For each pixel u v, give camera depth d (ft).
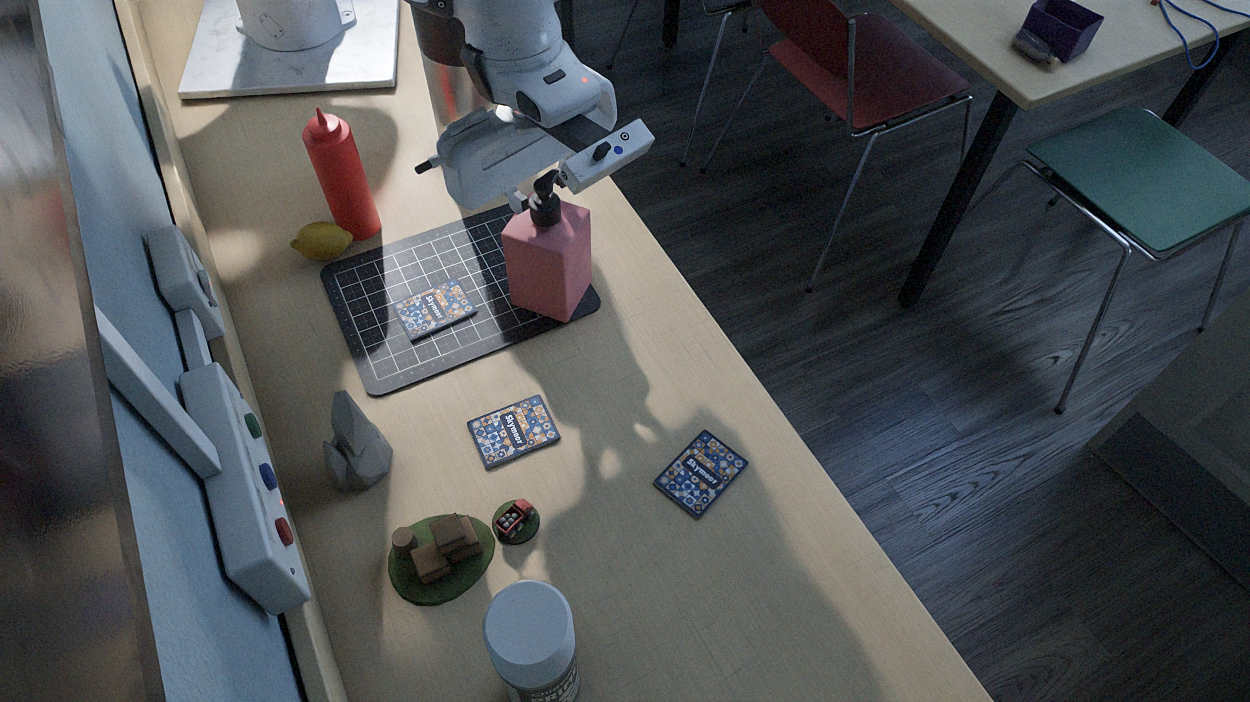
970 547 5.785
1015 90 4.947
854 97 6.400
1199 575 5.708
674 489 2.751
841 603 2.551
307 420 2.886
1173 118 6.779
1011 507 5.977
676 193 7.830
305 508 2.690
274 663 2.048
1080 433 6.366
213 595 1.792
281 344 3.076
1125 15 5.438
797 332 6.878
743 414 2.949
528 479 2.773
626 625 2.493
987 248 7.512
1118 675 5.293
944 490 6.044
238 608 1.937
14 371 0.713
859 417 6.398
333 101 3.927
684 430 2.903
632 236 3.455
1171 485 5.765
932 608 5.520
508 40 2.244
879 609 2.543
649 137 2.355
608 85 2.649
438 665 2.409
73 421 0.796
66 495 0.713
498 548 2.626
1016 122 8.602
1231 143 8.493
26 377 0.732
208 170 3.622
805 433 6.300
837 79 6.536
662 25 9.476
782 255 7.392
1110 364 6.768
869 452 6.216
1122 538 5.857
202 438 1.980
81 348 0.901
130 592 0.766
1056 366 6.741
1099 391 6.605
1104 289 7.254
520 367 3.044
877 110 6.301
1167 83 9.077
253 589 1.990
